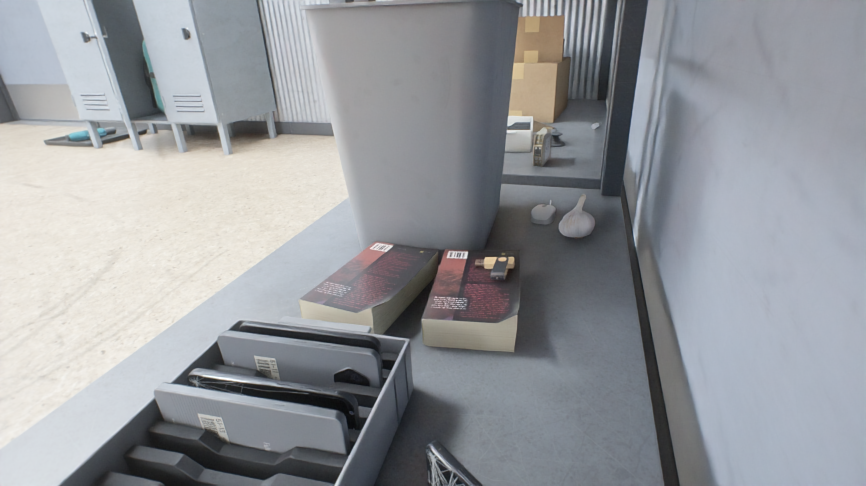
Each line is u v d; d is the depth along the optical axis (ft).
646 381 1.534
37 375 2.801
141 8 6.877
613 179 3.101
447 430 1.374
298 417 1.119
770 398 1.019
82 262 4.187
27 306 3.528
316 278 2.237
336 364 1.346
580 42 6.966
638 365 1.605
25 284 3.845
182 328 1.893
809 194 0.935
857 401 0.723
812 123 0.951
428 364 1.645
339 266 2.343
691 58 2.142
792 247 0.985
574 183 3.564
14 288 3.789
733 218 1.367
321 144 8.166
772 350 1.031
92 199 5.801
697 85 1.975
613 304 1.953
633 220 3.667
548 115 5.446
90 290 3.720
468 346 1.711
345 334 1.411
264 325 1.468
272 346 1.375
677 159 2.234
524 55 5.416
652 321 2.468
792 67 1.070
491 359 1.658
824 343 0.830
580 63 7.097
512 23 2.297
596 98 7.236
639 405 1.440
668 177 2.414
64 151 8.301
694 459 1.516
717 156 1.587
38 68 10.647
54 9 7.312
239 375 1.251
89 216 5.255
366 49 1.862
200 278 3.844
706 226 1.637
